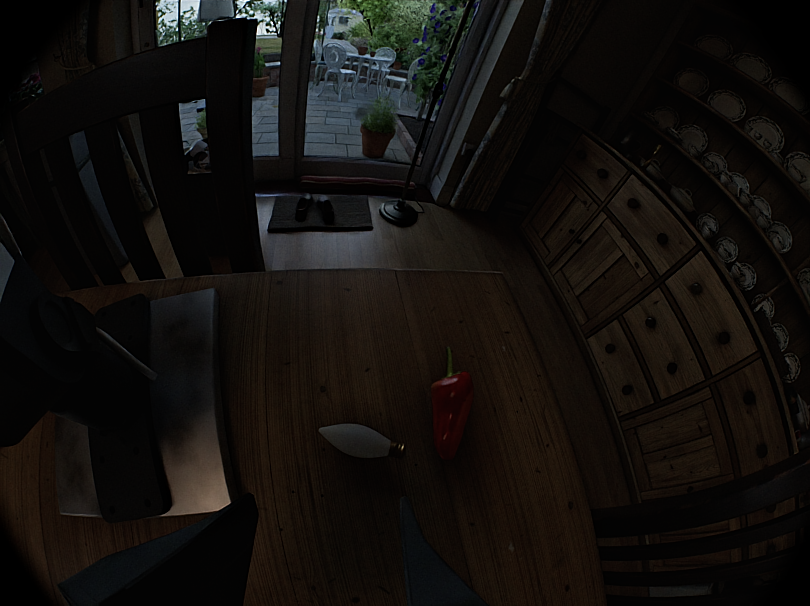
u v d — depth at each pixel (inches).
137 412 4.96
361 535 6.16
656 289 36.59
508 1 27.45
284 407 7.64
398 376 9.31
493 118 50.37
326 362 8.86
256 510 3.31
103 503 3.10
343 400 8.33
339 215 57.10
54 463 2.99
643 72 33.30
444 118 56.48
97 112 3.89
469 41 38.29
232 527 2.60
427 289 11.86
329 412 7.99
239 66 5.57
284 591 4.52
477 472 8.07
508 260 65.57
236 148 8.05
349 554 5.73
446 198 70.28
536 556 6.59
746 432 17.40
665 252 33.84
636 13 19.29
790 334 15.21
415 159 50.32
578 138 47.24
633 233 39.93
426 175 72.08
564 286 59.65
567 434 9.70
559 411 10.23
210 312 7.79
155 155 7.03
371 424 8.15
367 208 60.52
